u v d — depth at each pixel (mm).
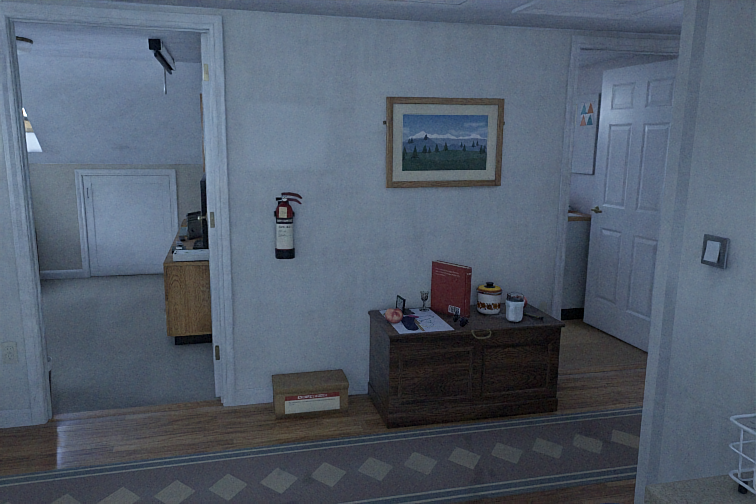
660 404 1957
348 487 2658
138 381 3785
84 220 6406
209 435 3112
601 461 2902
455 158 3496
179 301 4371
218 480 2703
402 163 3427
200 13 3052
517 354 3307
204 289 4397
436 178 3491
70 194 6338
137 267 6632
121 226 6523
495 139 3533
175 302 4365
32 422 3207
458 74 3424
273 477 2730
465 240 3621
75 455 2913
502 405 3334
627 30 3566
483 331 3205
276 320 3435
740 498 1039
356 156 3372
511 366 3312
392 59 3321
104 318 5073
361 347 3589
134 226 6554
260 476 2737
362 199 3425
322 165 3336
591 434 3165
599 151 4798
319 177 3344
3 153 2960
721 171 1688
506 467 2835
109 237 6515
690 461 1841
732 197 1655
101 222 6468
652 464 2006
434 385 3221
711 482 1085
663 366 1937
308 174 3327
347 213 3419
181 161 6507
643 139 4328
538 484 2701
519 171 3622
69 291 5932
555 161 3666
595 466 2857
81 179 6327
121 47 4493
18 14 2861
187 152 6393
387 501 2560
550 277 3805
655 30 3564
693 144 1783
